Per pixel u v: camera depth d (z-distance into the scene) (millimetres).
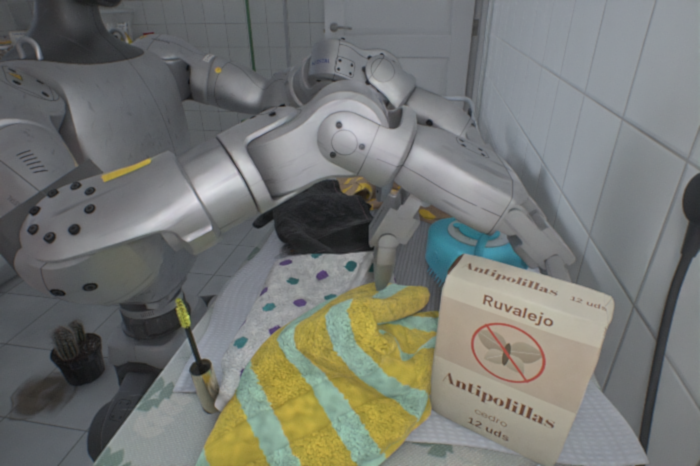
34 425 1392
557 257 295
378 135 272
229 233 2532
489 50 1751
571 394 266
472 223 285
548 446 294
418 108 479
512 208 281
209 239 275
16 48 427
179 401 360
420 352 320
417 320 382
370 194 677
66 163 313
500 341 277
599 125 560
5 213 275
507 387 290
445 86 2773
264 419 313
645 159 436
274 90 580
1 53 2071
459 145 295
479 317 277
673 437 356
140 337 604
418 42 2676
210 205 270
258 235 2504
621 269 470
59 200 259
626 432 326
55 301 1975
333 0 2653
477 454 314
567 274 302
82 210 253
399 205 315
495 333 276
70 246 247
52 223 251
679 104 384
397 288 384
